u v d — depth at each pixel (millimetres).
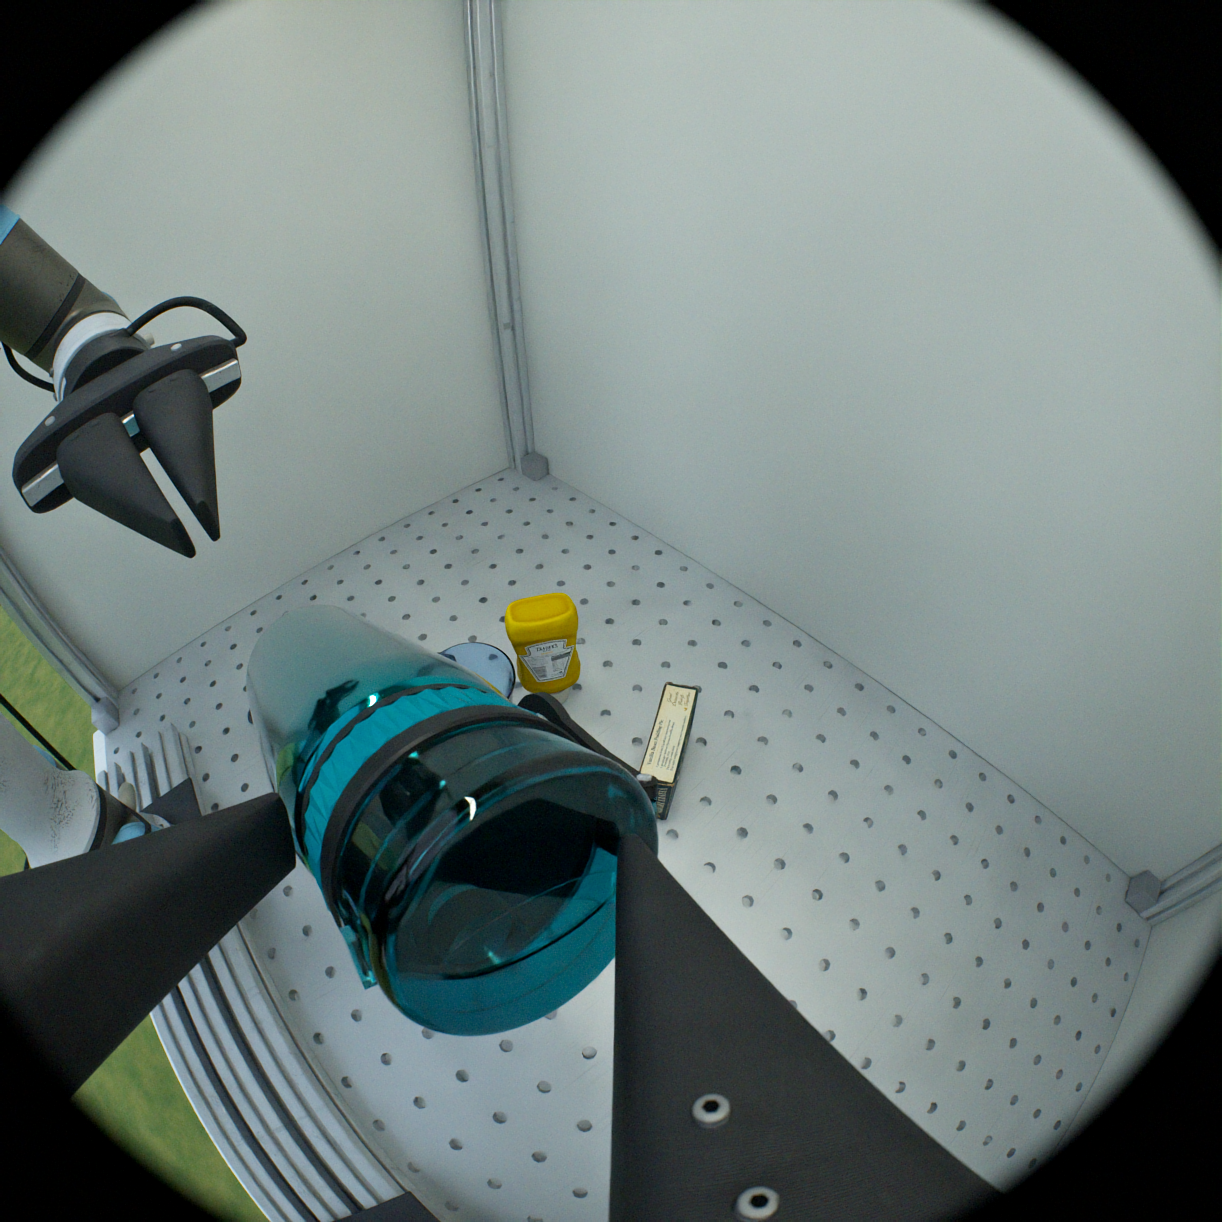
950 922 358
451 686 107
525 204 583
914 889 391
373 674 108
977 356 307
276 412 588
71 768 243
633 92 365
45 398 326
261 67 267
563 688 551
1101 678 322
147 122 220
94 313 156
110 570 499
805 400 468
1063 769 388
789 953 367
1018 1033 249
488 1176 225
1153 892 269
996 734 455
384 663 114
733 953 52
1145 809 296
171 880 54
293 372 574
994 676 432
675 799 488
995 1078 223
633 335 595
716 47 273
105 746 504
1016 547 359
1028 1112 174
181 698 573
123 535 496
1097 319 205
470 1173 226
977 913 357
